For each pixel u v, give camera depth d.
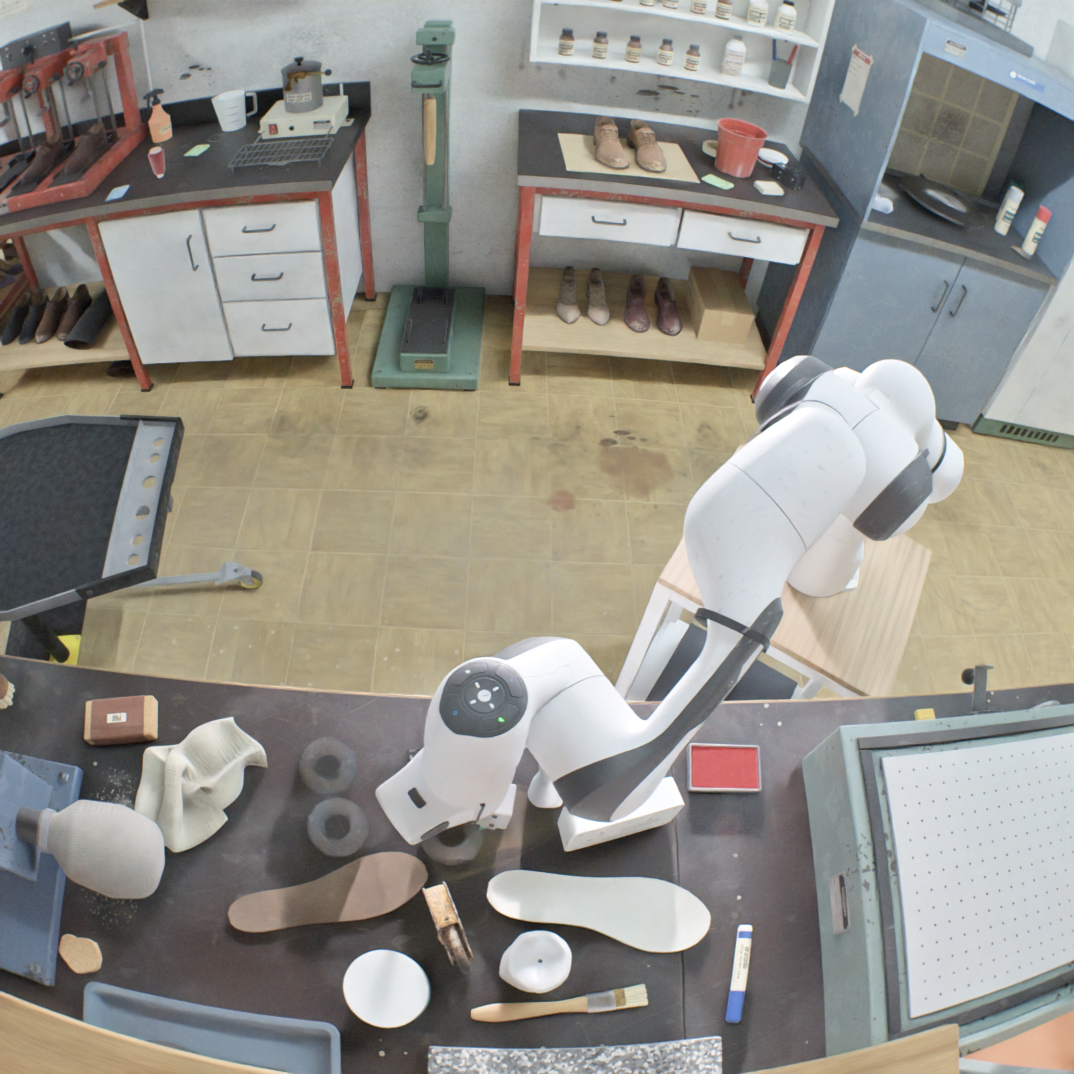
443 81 1.800
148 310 2.183
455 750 0.569
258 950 0.734
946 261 1.948
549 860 0.834
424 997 0.666
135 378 2.539
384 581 2.085
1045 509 2.465
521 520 2.240
